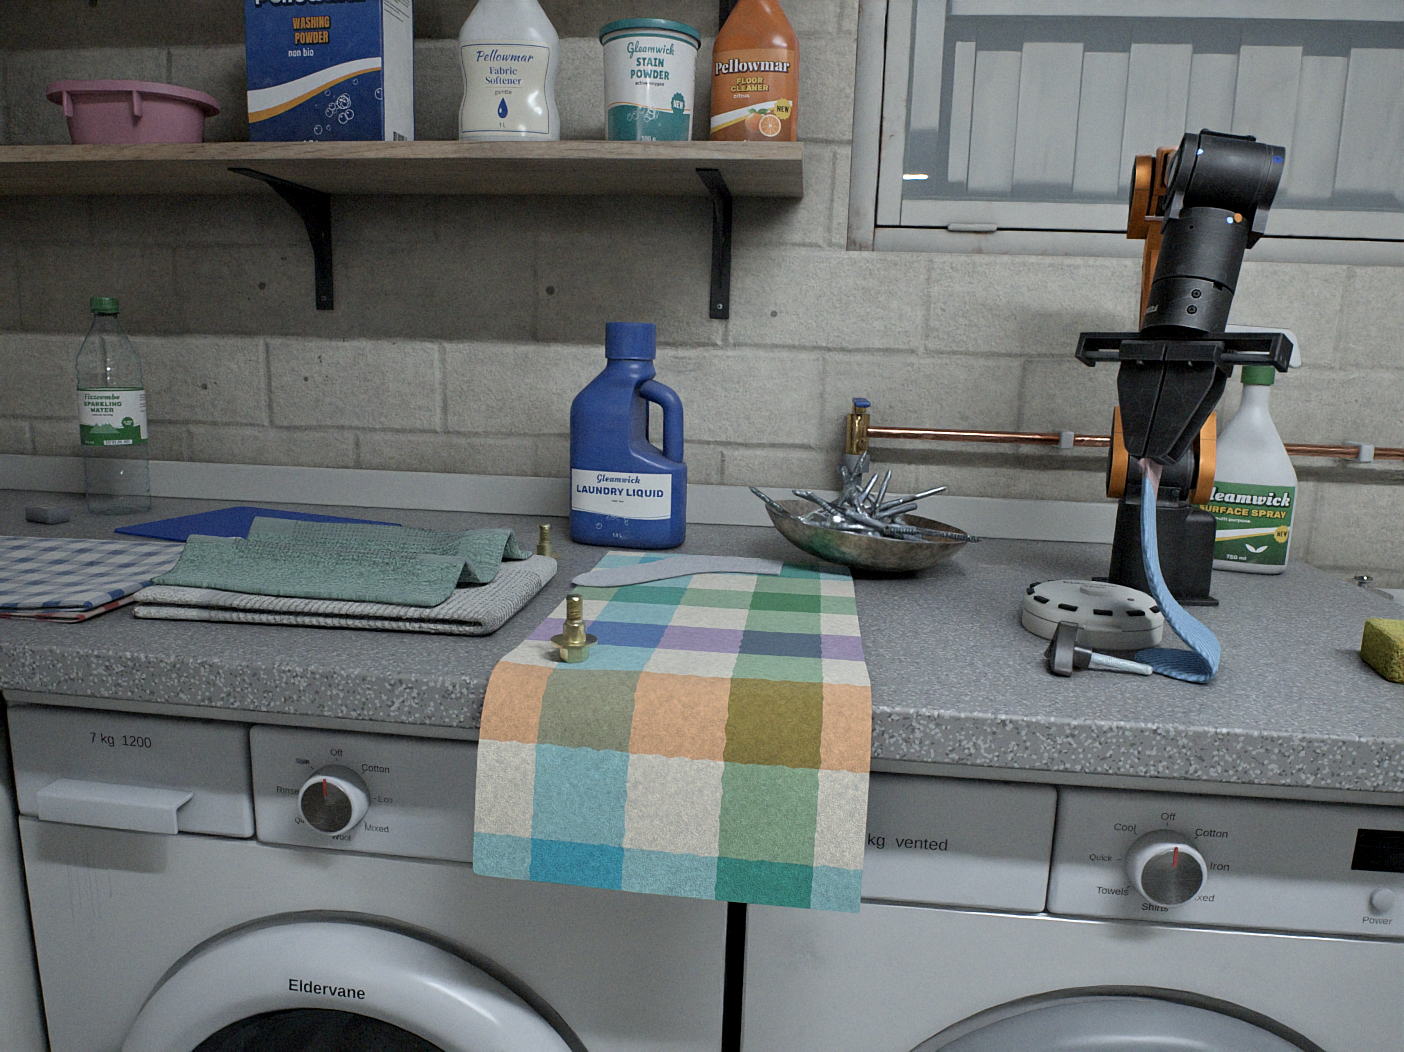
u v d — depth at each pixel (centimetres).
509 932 74.7
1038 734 61.1
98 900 78.8
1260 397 102.3
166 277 128.7
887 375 120.1
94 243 129.0
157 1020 75.0
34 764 76.6
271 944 74.1
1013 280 116.3
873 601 88.3
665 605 83.5
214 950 76.0
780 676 64.8
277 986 72.6
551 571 90.4
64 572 85.8
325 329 127.4
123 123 106.2
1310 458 116.0
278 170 106.6
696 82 116.4
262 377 129.7
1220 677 69.4
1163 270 69.9
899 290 118.1
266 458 131.7
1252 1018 69.8
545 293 123.2
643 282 121.5
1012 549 114.0
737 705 62.3
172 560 88.8
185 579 77.2
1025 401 118.7
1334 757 59.2
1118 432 91.6
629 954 73.8
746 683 63.8
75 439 134.6
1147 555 66.6
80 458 133.5
